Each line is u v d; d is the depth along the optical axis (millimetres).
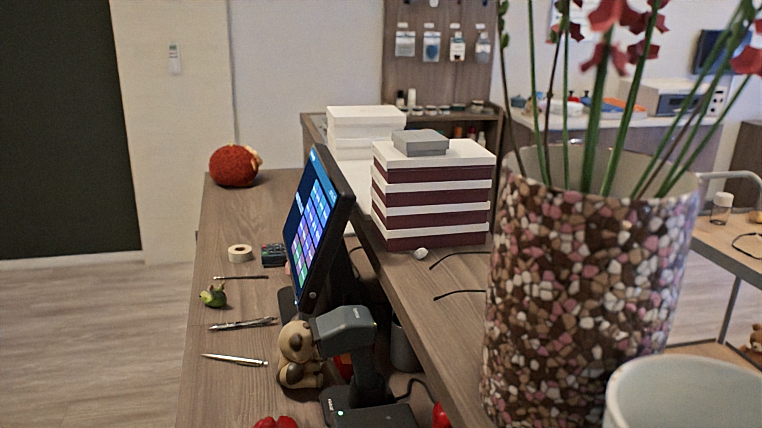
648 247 527
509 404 636
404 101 3508
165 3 2946
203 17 3012
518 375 614
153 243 3383
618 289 539
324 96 3403
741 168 4215
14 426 2178
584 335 559
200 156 3267
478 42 3406
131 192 3335
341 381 1078
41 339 2700
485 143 3685
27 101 3036
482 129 3700
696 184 572
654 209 514
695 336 2892
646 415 569
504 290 607
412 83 3479
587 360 569
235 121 3332
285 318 1236
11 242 3275
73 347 2650
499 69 3606
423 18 3354
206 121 3205
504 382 635
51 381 2424
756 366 2330
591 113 492
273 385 1062
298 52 3278
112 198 3322
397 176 1044
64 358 2572
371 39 3350
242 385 1059
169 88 3097
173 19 2981
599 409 592
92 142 3187
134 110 3095
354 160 1627
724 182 4368
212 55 3089
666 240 530
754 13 547
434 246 1113
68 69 3029
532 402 612
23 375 2455
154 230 3357
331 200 1051
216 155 2023
